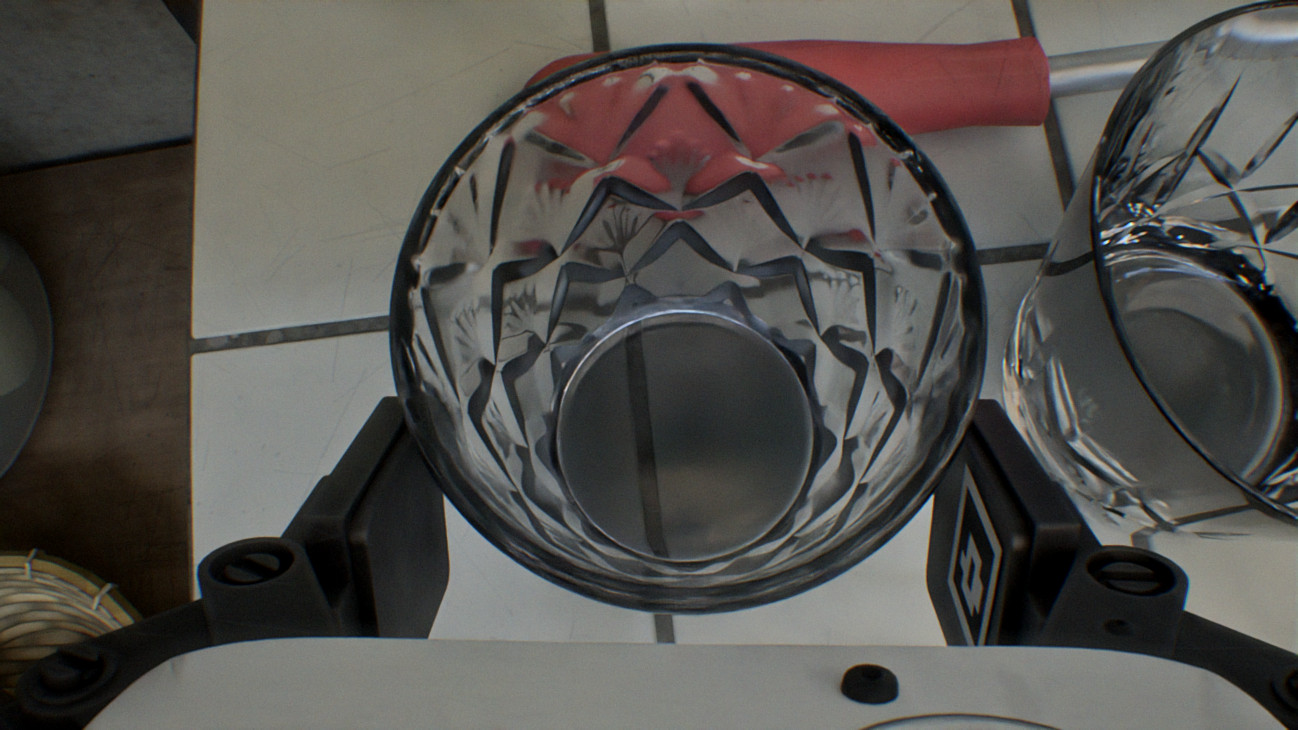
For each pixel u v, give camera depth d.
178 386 0.492
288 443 0.234
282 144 0.252
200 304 0.243
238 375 0.238
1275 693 0.098
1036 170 0.241
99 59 0.455
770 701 0.080
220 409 0.237
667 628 0.221
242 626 0.104
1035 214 0.238
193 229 0.249
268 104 0.255
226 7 0.263
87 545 0.475
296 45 0.259
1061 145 0.243
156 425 0.488
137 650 0.110
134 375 0.494
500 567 0.225
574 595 0.223
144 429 0.487
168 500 0.479
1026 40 0.223
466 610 0.223
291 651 0.089
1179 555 0.218
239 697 0.082
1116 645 0.098
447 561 0.165
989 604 0.126
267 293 0.243
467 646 0.090
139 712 0.081
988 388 0.229
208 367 0.239
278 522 0.230
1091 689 0.081
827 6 0.254
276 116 0.254
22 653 0.460
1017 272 0.235
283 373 0.238
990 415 0.144
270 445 0.234
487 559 0.225
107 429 0.488
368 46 0.258
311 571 0.114
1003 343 0.231
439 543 0.159
